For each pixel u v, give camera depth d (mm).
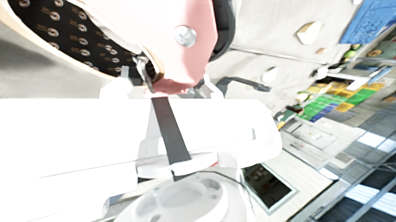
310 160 4479
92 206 59
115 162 61
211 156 70
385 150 5613
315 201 2647
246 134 99
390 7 492
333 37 620
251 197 3161
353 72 902
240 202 70
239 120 99
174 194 87
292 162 3379
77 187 51
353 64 5140
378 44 4798
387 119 6387
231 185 93
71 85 204
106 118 66
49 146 54
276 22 344
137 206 69
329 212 4893
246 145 89
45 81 184
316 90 1089
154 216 58
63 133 57
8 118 53
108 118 66
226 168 136
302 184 2992
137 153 66
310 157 4542
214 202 63
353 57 974
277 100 900
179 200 78
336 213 4662
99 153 61
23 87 177
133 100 76
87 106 65
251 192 3224
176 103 85
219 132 91
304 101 1378
